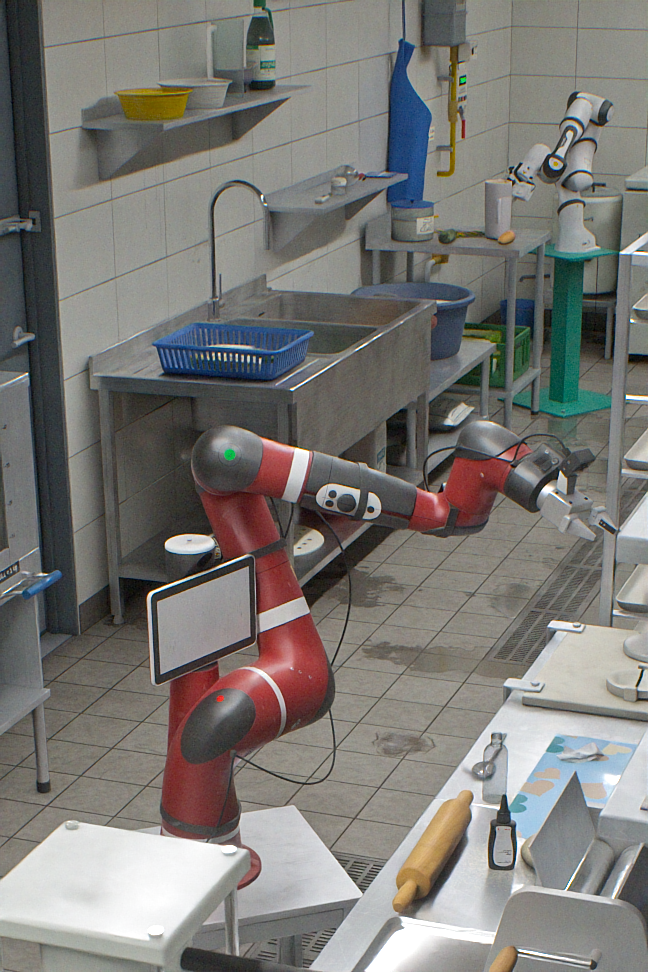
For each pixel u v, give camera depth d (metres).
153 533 6.828
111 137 5.911
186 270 6.718
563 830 2.585
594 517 3.028
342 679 6.028
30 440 4.869
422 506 3.139
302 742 5.601
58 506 6.197
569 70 9.991
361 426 6.548
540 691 3.651
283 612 3.283
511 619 6.490
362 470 3.121
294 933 3.314
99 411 6.273
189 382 5.985
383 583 6.829
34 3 5.453
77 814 5.198
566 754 3.411
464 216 9.736
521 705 3.645
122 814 5.193
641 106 9.945
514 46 10.035
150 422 6.652
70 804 5.254
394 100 8.359
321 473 3.101
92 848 1.324
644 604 4.040
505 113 10.139
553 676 3.720
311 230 7.775
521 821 3.203
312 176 7.687
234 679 3.205
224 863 1.301
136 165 6.217
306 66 7.432
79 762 5.498
